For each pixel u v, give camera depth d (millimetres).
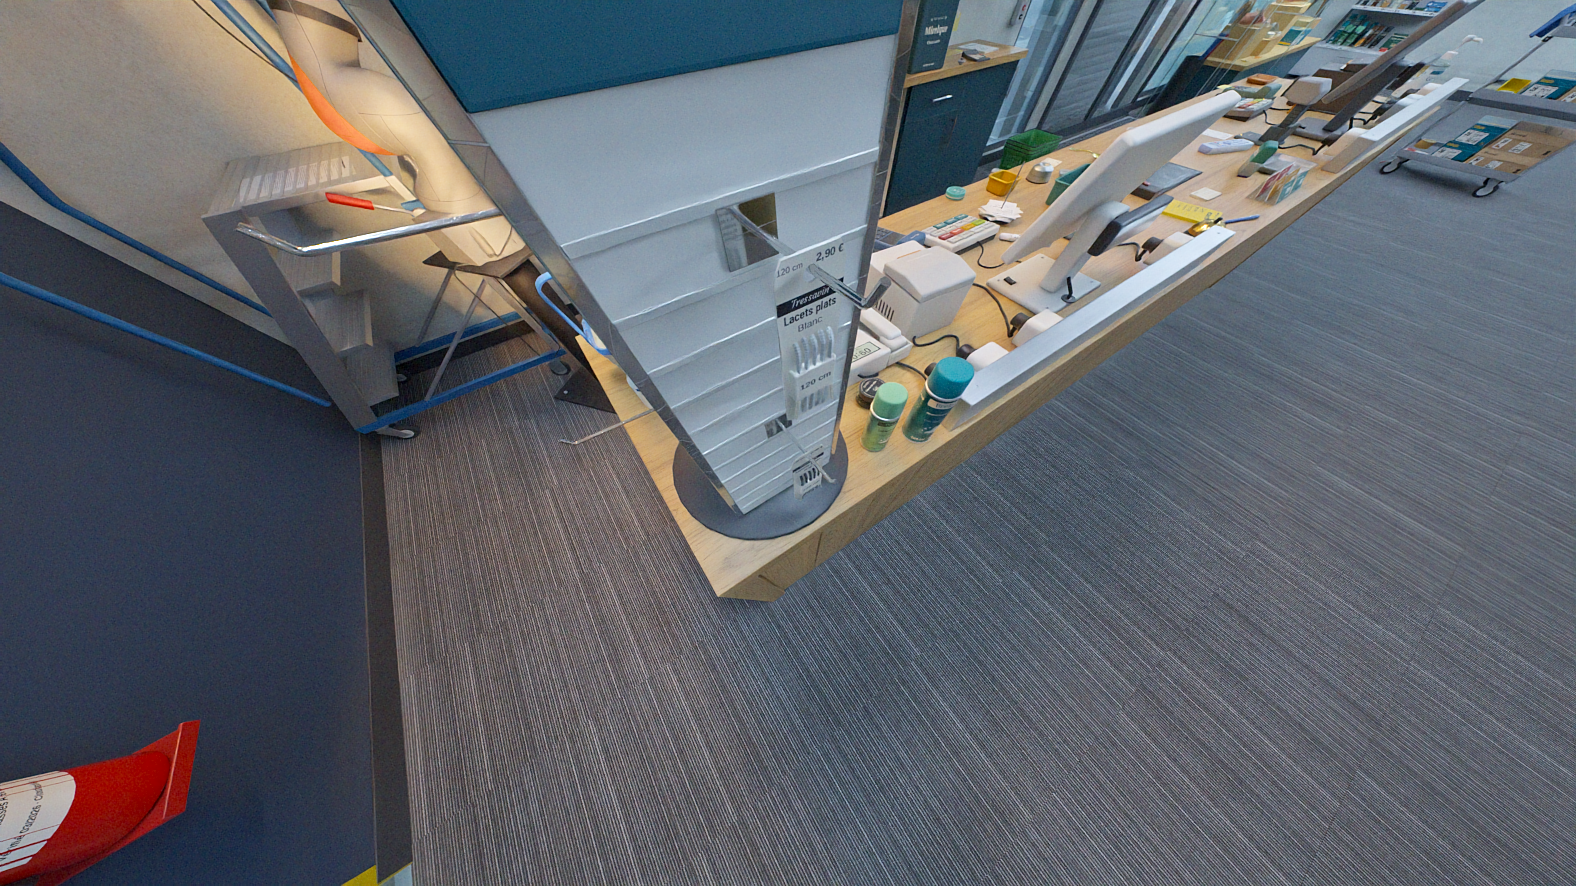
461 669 1184
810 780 1022
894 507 1193
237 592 960
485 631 1245
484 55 86
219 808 744
